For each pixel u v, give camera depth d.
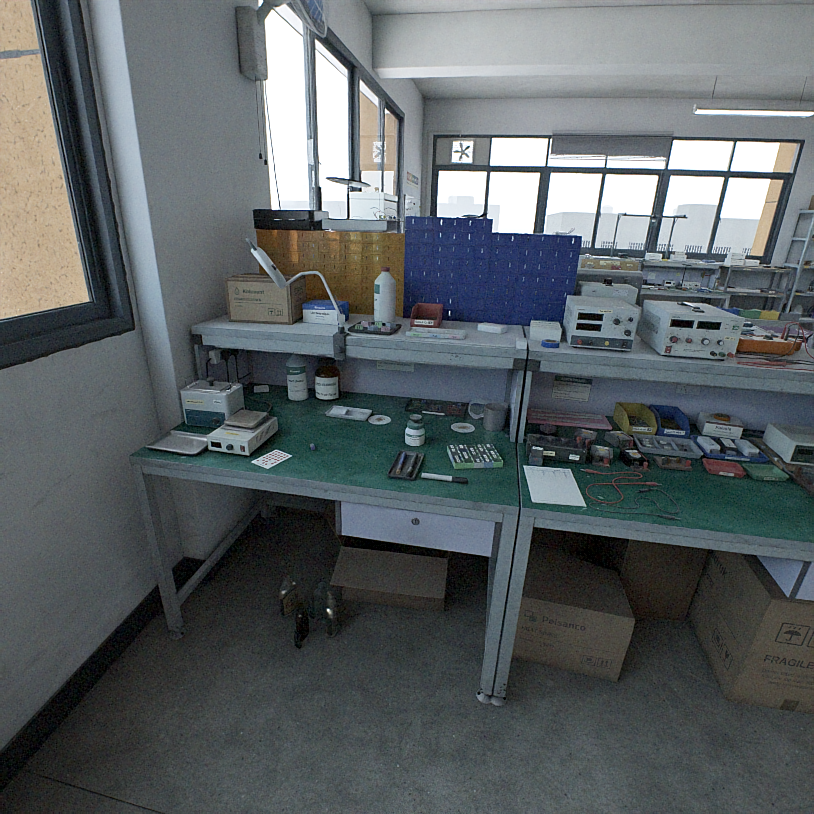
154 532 1.591
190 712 1.509
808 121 5.805
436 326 1.760
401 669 1.686
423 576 1.780
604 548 2.083
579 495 1.335
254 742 1.428
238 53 1.890
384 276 1.821
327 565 2.192
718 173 6.216
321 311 1.805
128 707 1.514
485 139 6.649
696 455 1.565
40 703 1.384
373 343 1.623
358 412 1.869
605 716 1.533
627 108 6.151
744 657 1.512
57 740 1.403
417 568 1.808
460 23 3.794
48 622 1.393
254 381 2.179
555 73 3.993
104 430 1.548
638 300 1.996
